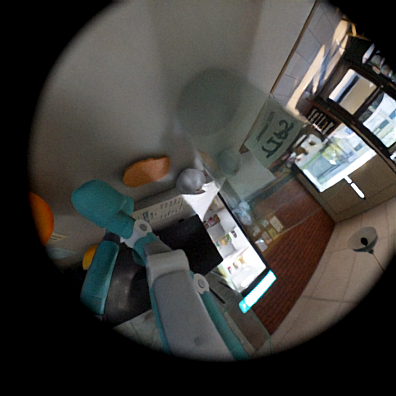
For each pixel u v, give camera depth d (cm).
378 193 192.4
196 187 19.0
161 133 12.6
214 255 36.4
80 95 6.0
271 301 153.1
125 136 10.4
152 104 9.8
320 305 119.8
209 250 36.9
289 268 193.8
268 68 13.4
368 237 102.7
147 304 23.4
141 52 6.5
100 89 6.6
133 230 6.3
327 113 218.5
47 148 6.3
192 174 18.7
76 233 15.2
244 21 7.9
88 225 15.9
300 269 195.4
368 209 216.4
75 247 17.8
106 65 5.8
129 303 22.1
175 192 22.7
